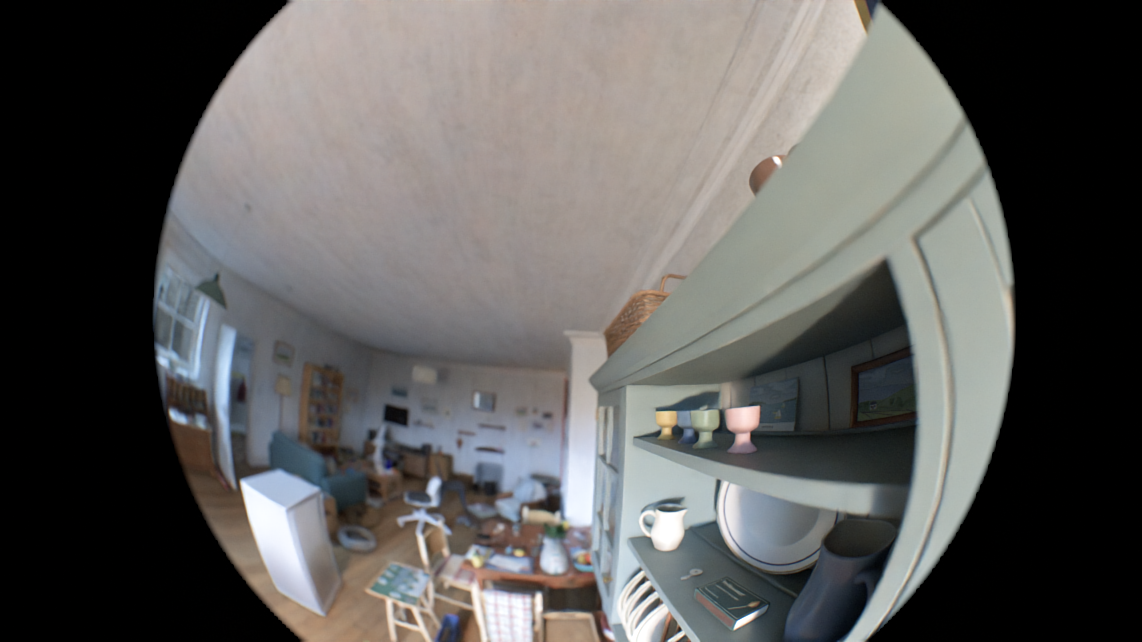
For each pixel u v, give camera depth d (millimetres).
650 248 1198
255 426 1418
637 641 226
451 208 988
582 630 545
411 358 5225
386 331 3121
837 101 56
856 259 93
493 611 740
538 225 1119
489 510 2836
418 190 863
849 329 185
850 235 93
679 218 955
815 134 81
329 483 1608
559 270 1496
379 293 1852
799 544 210
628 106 580
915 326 53
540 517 2201
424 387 5115
